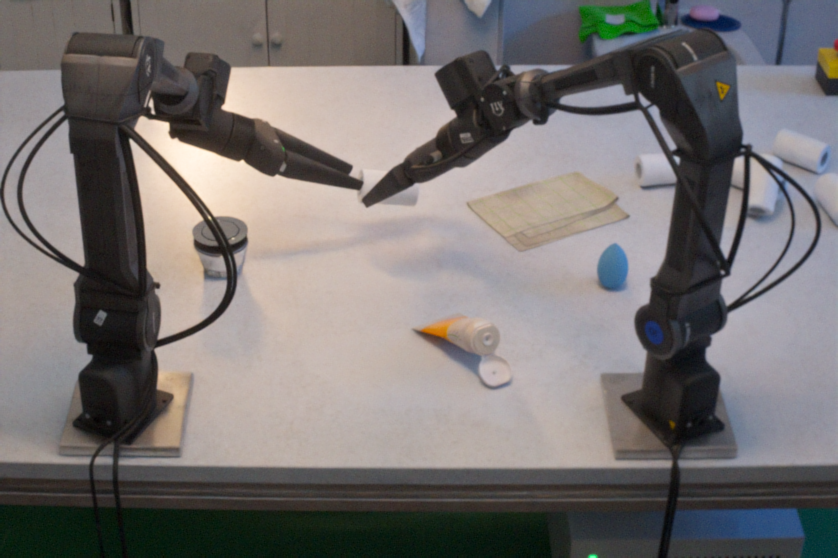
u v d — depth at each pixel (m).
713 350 1.686
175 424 1.604
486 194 2.022
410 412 1.624
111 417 1.570
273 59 3.203
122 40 1.449
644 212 1.959
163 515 2.186
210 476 1.574
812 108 2.194
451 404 1.631
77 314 1.549
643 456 1.528
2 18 3.202
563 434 1.574
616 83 1.461
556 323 1.752
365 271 1.873
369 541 2.114
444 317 1.773
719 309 1.499
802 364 1.651
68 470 1.586
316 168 1.818
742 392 1.615
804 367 1.646
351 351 1.728
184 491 1.614
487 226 1.950
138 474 1.581
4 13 3.195
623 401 1.591
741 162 1.979
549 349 1.708
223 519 2.172
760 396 1.607
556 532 2.013
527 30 3.248
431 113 2.238
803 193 1.440
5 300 1.859
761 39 3.213
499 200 1.997
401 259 1.892
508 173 2.069
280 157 1.786
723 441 1.522
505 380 1.657
